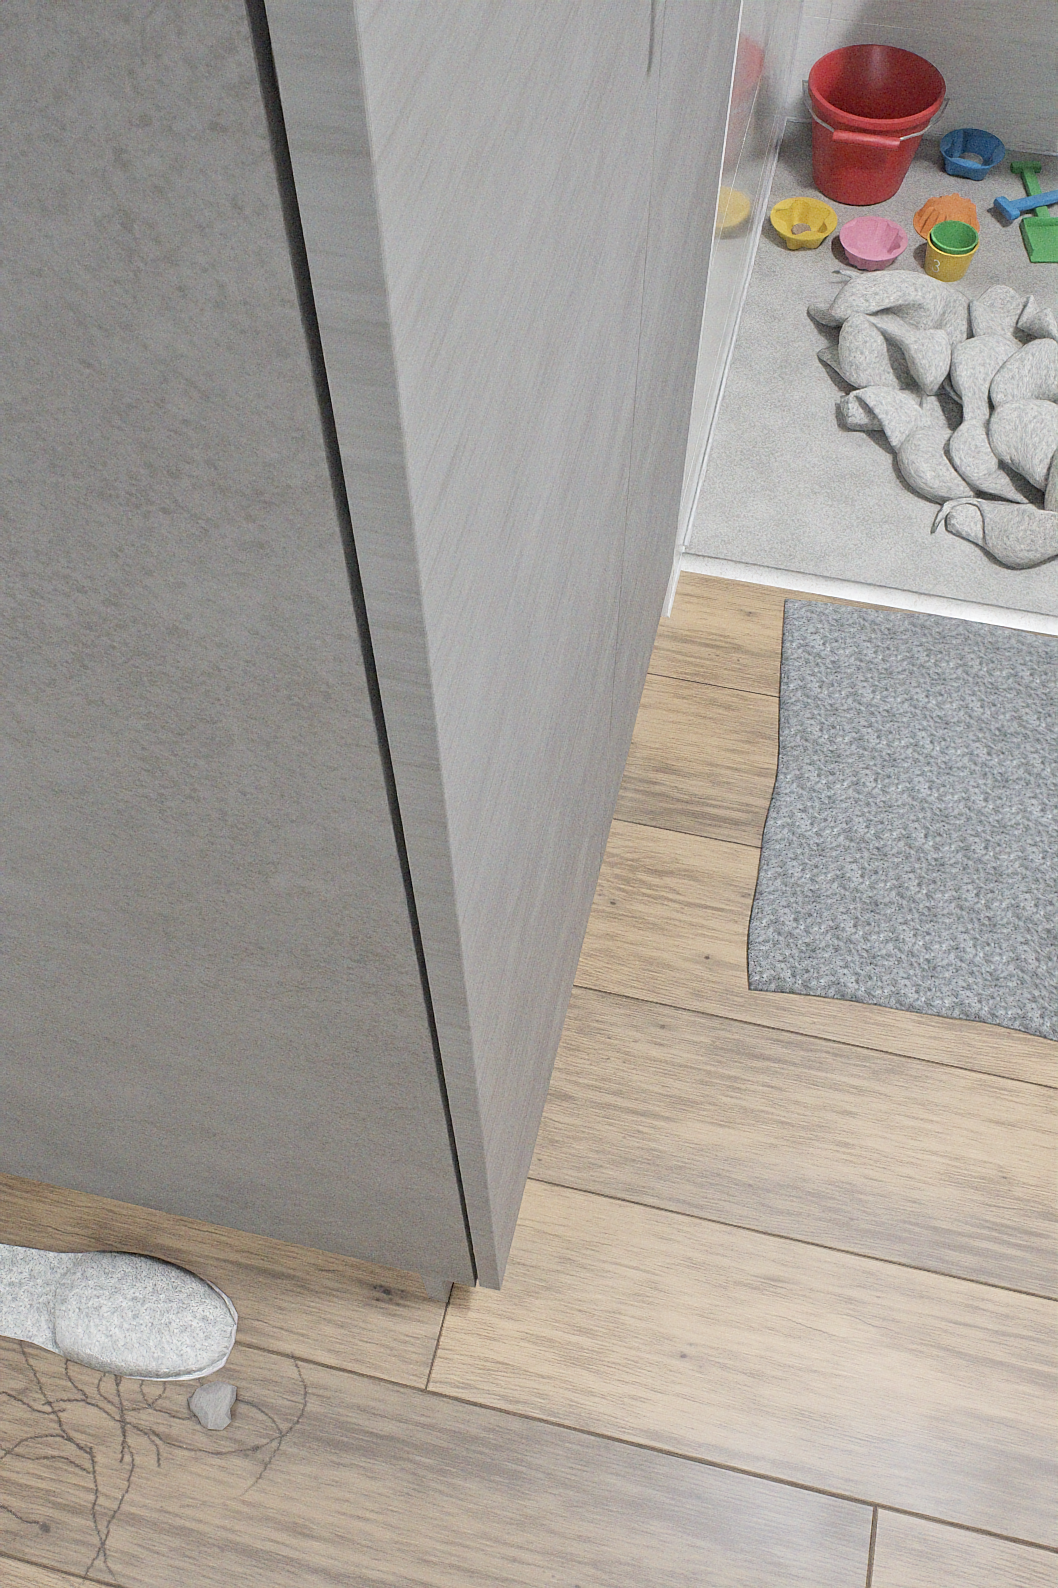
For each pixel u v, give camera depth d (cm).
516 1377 119.3
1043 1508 113.8
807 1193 127.3
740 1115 131.2
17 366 34.6
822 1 197.2
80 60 26.9
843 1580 111.2
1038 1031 134.8
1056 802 148.3
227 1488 115.0
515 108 38.3
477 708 50.7
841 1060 133.9
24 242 31.1
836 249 196.7
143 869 58.7
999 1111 131.2
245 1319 121.9
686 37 73.3
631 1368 119.6
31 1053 86.4
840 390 181.8
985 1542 112.5
